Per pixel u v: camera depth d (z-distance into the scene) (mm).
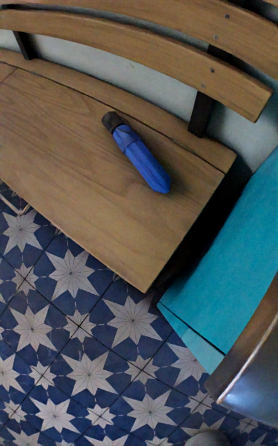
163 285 941
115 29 372
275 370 93
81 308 919
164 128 592
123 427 789
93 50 538
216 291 271
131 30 358
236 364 103
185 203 545
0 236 987
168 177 516
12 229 995
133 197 548
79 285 941
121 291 936
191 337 240
